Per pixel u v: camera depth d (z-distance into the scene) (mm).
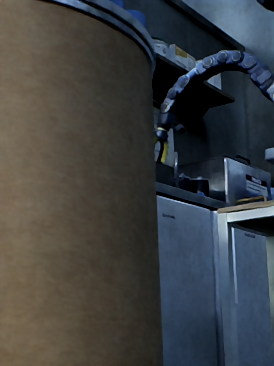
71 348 967
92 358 988
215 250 2514
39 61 991
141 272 1106
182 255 2310
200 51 3789
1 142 951
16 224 946
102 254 1025
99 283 1014
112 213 1051
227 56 2218
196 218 2413
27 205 956
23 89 974
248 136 4185
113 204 1055
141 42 1174
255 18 4221
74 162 1006
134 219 1101
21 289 937
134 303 1077
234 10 4304
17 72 973
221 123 3917
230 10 4319
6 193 945
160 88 3355
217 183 2890
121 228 1066
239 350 2587
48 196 974
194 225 2397
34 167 968
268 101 4132
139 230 1113
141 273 1106
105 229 1035
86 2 1053
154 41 3108
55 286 963
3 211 941
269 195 3202
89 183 1021
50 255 964
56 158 988
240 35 4267
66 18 1027
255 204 1958
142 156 1149
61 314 963
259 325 2753
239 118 4122
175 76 3217
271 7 2093
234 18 4299
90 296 999
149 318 1121
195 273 2370
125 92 1112
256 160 4144
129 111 1119
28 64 982
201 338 2361
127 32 1128
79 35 1040
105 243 1032
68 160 1000
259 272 2801
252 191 3050
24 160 962
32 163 967
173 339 2213
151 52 1249
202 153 3695
